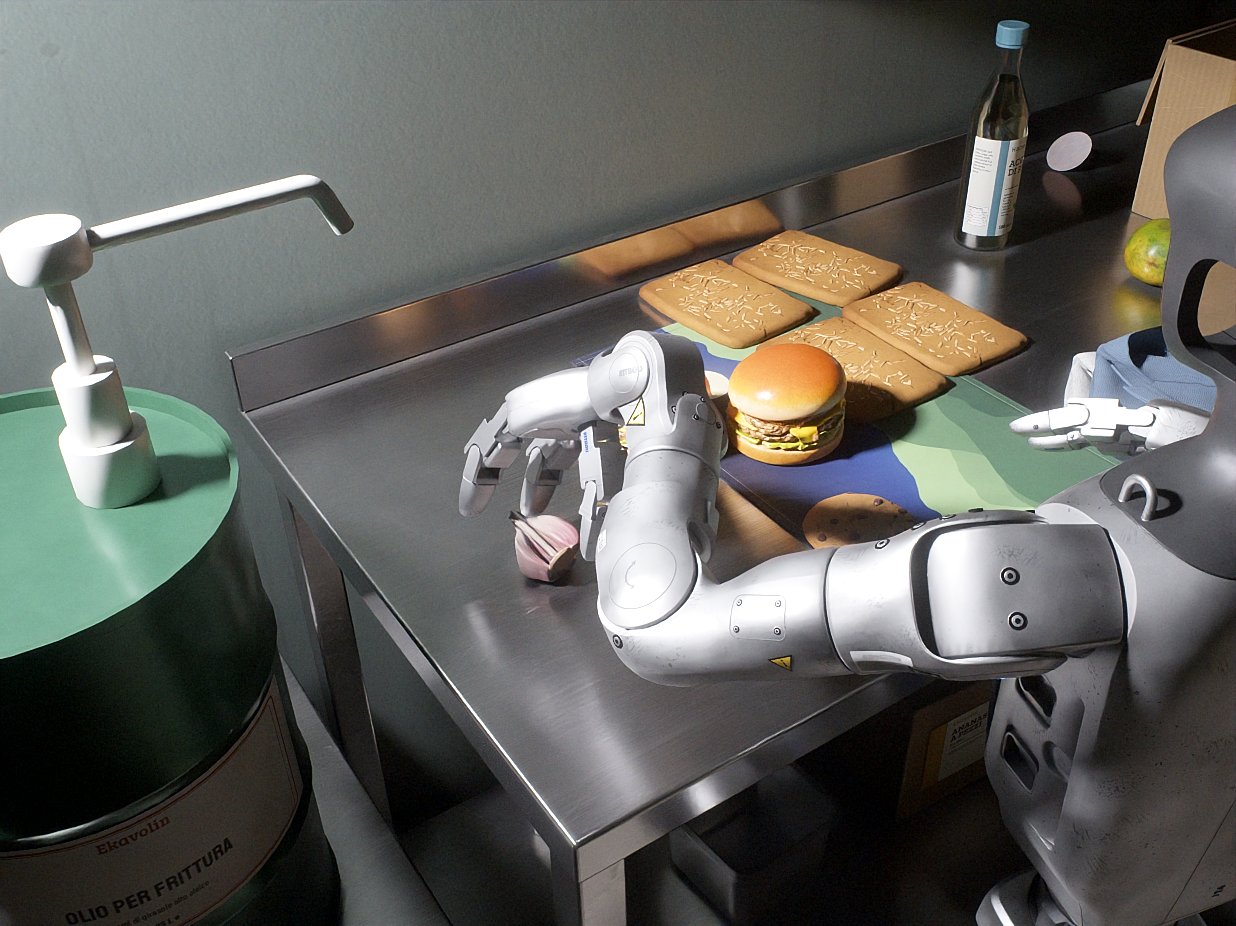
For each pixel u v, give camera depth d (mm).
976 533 584
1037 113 1576
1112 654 582
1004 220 1357
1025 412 1110
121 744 728
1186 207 543
